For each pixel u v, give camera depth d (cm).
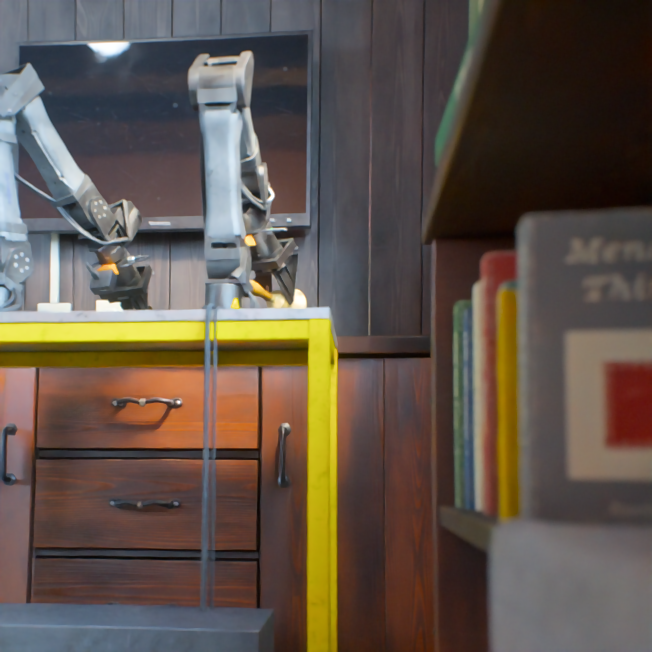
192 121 201.0
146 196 200.9
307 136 197.6
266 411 160.3
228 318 117.6
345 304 202.6
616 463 58.5
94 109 203.9
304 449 159.0
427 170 202.7
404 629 154.4
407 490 156.2
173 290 207.7
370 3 207.4
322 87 207.3
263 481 159.4
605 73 60.4
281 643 156.7
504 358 66.0
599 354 59.2
